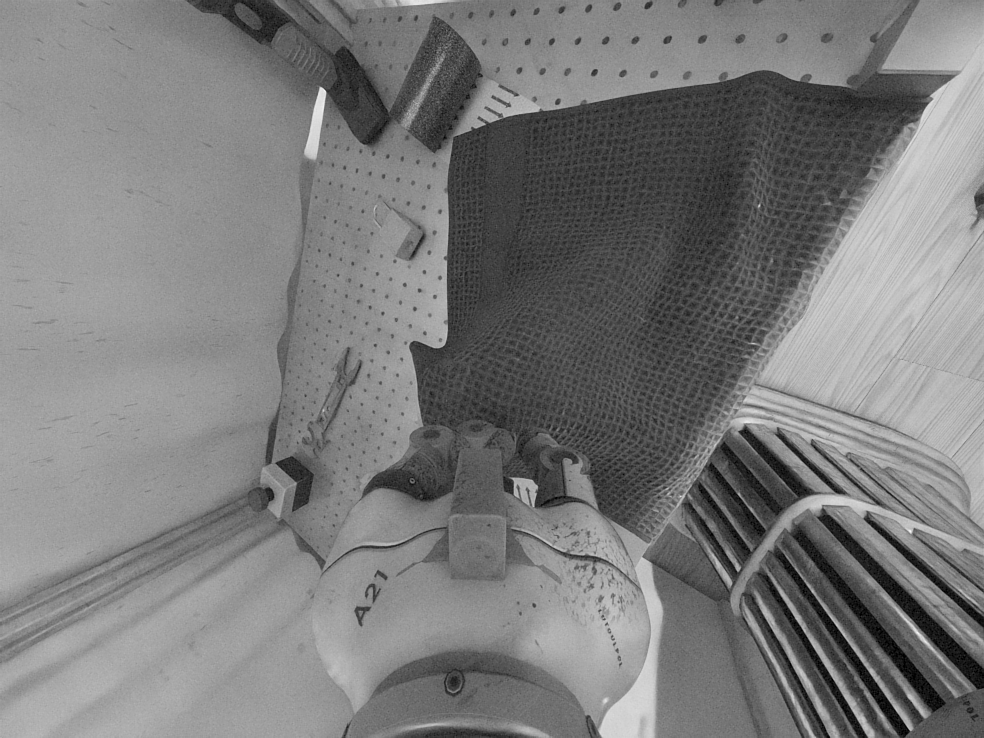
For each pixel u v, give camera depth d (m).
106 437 0.382
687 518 0.761
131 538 0.458
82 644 0.395
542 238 0.300
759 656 0.825
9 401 0.317
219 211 0.390
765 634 0.457
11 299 0.294
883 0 0.199
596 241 0.273
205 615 0.464
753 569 0.516
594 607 0.083
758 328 0.243
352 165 0.424
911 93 0.187
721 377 0.257
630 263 0.246
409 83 0.299
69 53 0.275
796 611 0.422
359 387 0.467
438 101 0.303
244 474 0.586
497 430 0.165
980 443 0.707
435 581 0.078
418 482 0.129
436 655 0.066
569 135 0.291
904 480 0.574
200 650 0.418
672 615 0.886
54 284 0.315
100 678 0.375
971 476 0.719
